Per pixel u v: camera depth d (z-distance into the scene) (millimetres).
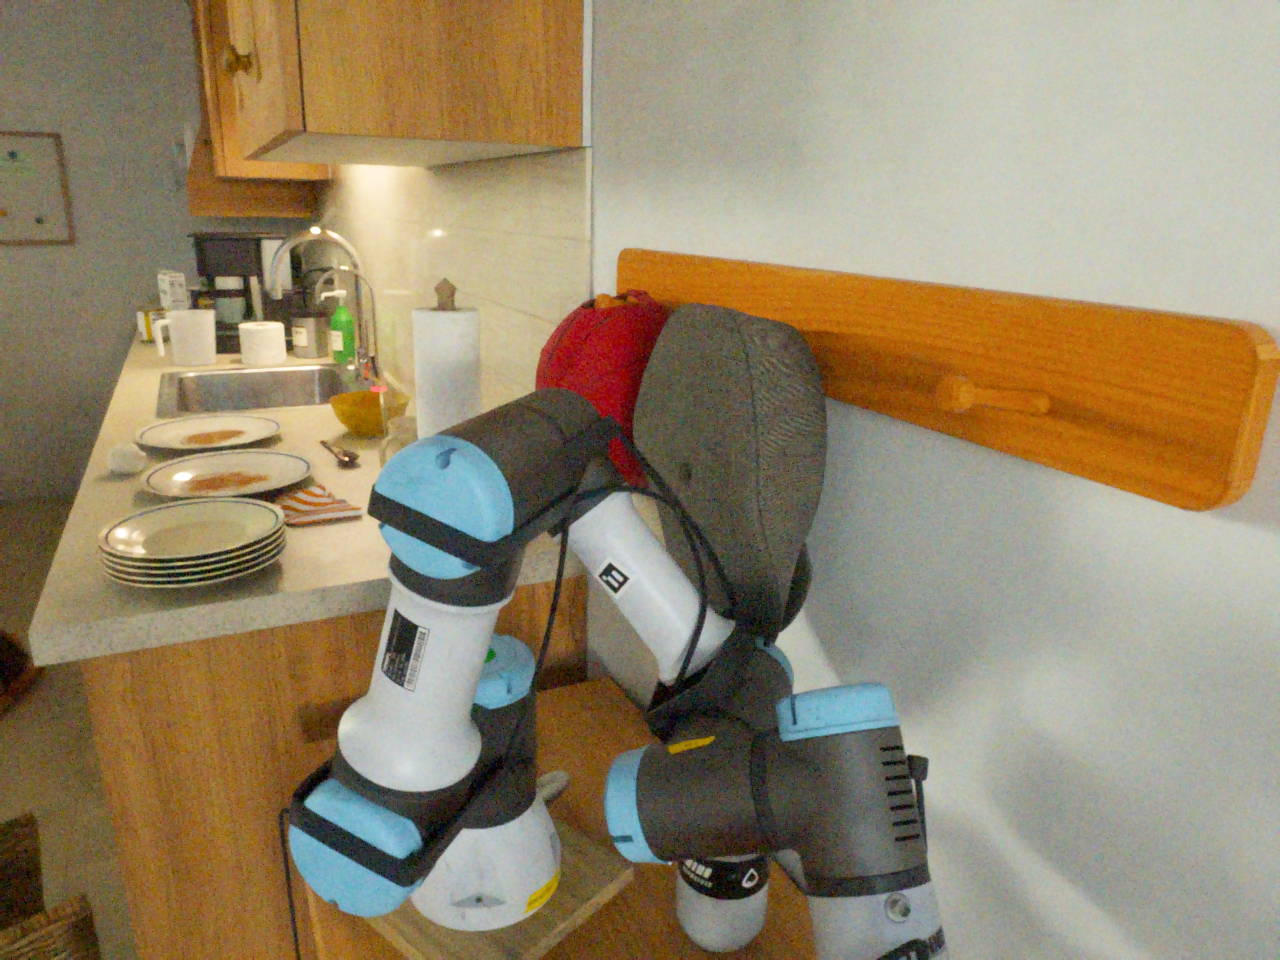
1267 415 386
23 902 1559
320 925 693
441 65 901
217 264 2393
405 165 1592
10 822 1474
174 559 967
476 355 1086
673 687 536
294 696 1021
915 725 621
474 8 899
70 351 3875
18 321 3756
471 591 477
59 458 3973
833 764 428
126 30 3638
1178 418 408
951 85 529
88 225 3774
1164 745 452
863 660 666
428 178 1643
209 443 1548
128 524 1030
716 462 610
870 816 418
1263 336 379
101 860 1809
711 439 615
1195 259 410
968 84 518
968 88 518
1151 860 465
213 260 2386
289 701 1020
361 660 1046
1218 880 432
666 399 674
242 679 988
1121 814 479
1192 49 400
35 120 3586
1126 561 460
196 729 980
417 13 877
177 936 1039
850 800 421
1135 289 439
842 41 610
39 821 1915
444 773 529
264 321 2603
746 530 592
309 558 1078
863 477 643
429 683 503
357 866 529
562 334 815
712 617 567
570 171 1040
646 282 876
